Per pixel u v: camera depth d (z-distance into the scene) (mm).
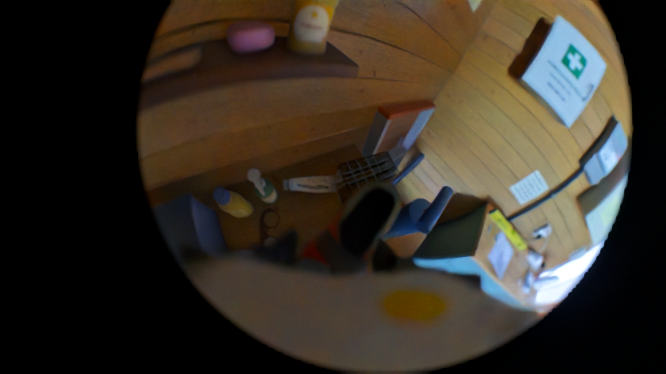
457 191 796
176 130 63
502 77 503
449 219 870
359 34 224
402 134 870
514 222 518
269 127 227
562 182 315
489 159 625
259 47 79
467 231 539
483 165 654
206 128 118
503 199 577
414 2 225
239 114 162
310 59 111
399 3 213
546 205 376
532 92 391
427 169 939
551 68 261
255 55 80
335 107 323
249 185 242
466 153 718
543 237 346
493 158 608
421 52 376
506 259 339
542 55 275
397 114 446
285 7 114
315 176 349
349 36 212
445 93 738
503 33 432
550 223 334
